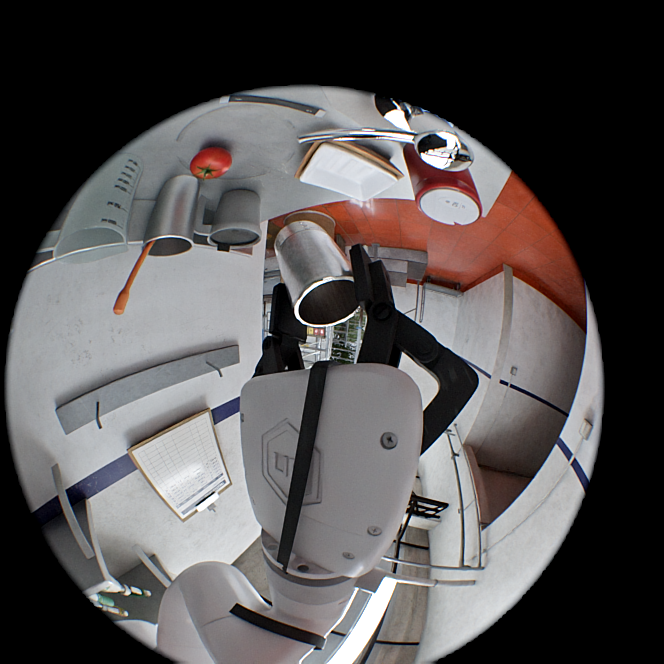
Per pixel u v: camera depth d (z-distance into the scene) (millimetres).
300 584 51
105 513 126
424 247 1276
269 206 230
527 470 805
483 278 1150
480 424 1345
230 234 233
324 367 61
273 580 60
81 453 108
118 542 126
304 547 60
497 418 1178
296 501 59
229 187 142
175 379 289
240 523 610
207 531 433
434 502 1330
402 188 117
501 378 1069
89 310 101
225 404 444
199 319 314
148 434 257
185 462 331
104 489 143
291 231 90
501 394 1101
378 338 62
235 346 410
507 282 672
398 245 1473
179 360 288
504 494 843
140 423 239
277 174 128
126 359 195
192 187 97
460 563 423
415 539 1282
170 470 293
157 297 214
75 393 103
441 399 51
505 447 1119
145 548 197
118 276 128
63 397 78
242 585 76
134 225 95
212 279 303
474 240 637
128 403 204
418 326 56
